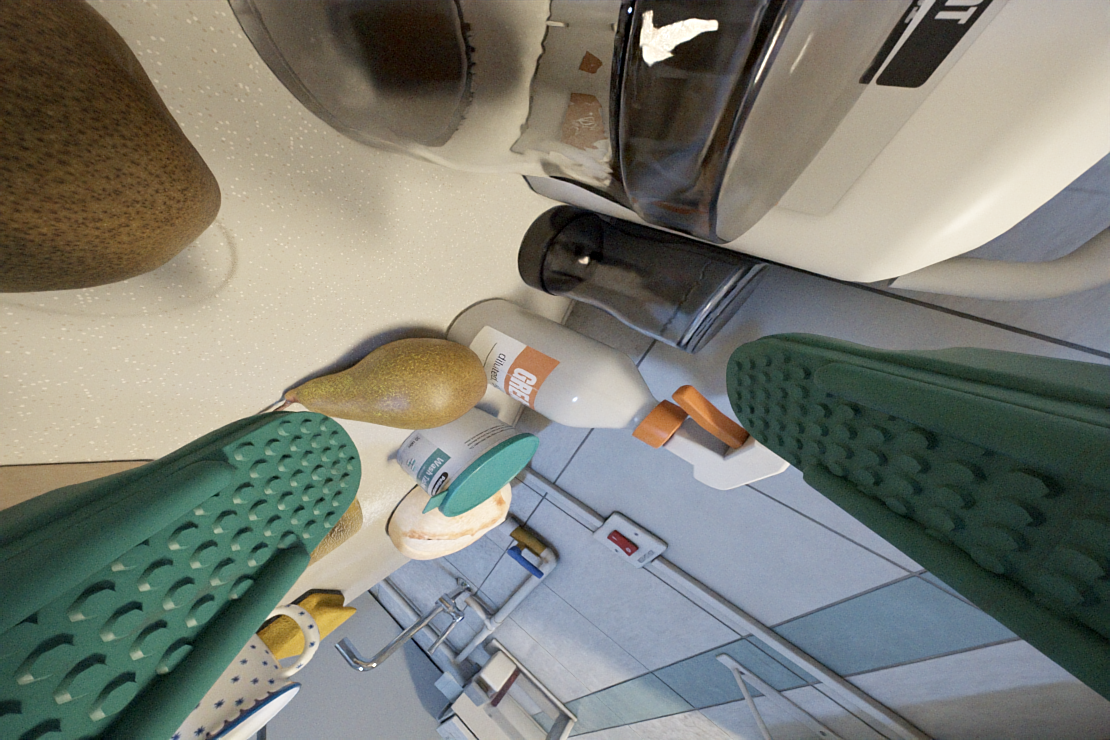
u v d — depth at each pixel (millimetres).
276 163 126
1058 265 139
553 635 664
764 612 385
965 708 306
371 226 166
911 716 335
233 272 138
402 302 209
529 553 607
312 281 163
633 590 492
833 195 129
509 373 231
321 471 60
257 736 875
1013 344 216
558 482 500
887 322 245
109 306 119
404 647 1190
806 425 52
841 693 355
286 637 345
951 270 154
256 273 144
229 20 98
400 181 161
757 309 286
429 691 1105
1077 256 137
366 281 183
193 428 168
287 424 56
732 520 367
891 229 126
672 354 339
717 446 203
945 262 155
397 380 183
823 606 346
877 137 117
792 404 53
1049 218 192
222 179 118
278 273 150
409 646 1196
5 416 118
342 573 416
